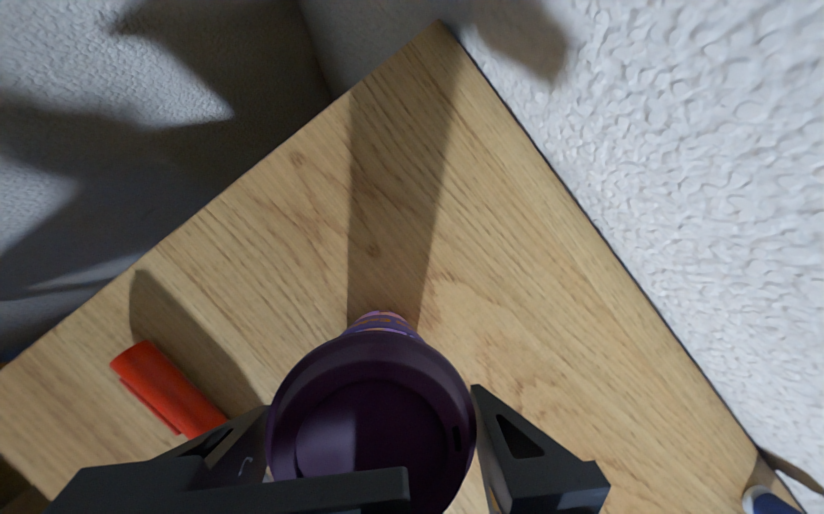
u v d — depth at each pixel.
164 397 0.192
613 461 0.243
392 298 0.221
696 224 0.160
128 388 0.195
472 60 0.221
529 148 0.222
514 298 0.228
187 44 0.421
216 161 0.690
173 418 0.193
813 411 0.181
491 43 0.194
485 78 0.222
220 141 0.641
